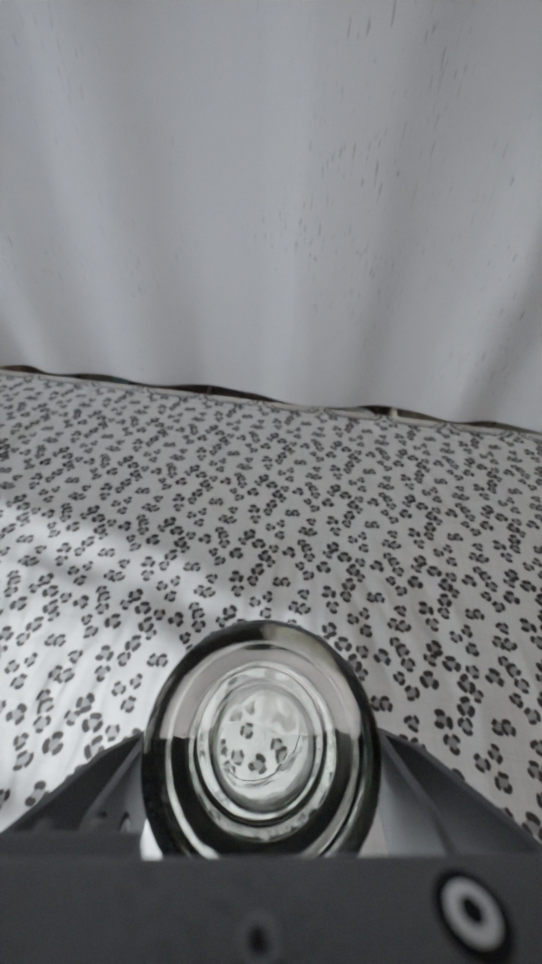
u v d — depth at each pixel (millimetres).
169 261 495
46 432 519
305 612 338
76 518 409
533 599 356
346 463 493
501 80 339
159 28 352
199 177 429
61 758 255
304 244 439
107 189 438
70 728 268
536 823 239
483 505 445
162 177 432
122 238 473
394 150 372
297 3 319
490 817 81
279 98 364
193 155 416
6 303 576
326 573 369
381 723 277
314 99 354
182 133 404
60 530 396
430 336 510
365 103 350
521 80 337
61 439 509
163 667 300
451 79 341
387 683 297
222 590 352
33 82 392
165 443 510
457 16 314
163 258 492
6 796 240
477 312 468
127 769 88
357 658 310
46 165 443
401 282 467
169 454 494
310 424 555
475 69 337
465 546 399
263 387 602
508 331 471
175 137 407
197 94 380
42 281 537
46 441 505
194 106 387
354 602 347
